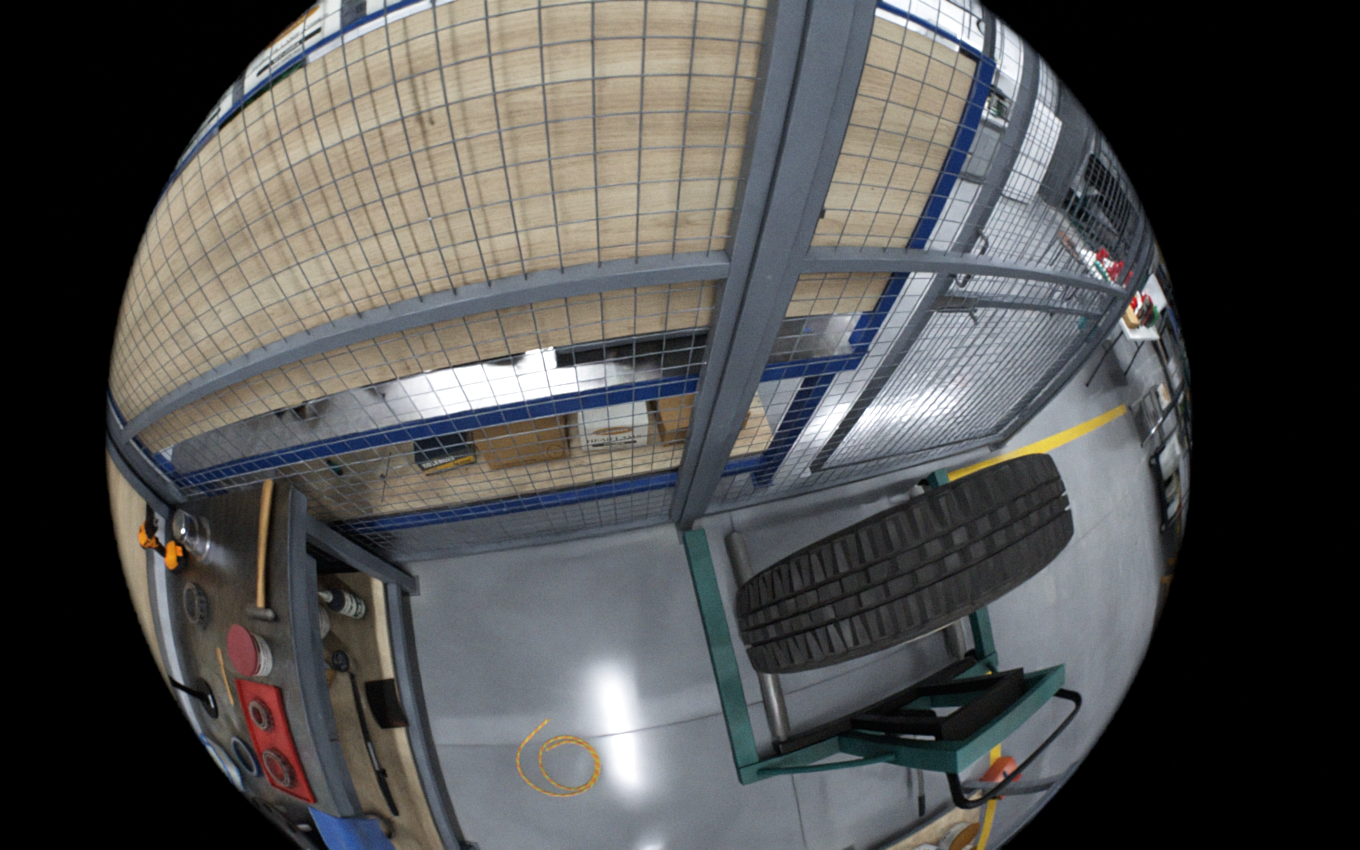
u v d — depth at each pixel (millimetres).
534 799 1302
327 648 1314
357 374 799
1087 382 2270
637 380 1020
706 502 1597
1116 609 1524
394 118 409
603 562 1741
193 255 396
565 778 1356
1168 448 1698
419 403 978
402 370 828
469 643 1570
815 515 1847
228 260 456
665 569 1738
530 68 410
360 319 608
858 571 856
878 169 617
